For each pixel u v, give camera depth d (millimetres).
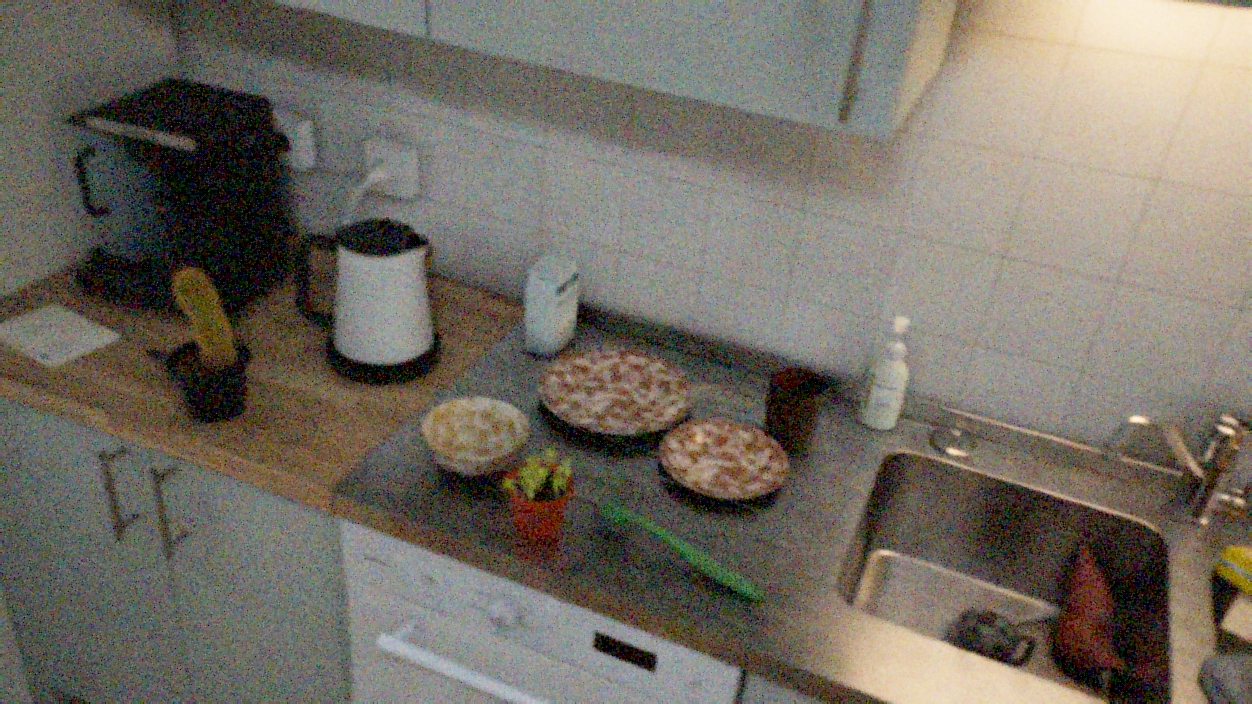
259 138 1779
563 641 1432
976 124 1496
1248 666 1332
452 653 1546
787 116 1239
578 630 1410
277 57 1927
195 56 2000
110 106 1681
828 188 1623
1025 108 1463
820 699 1274
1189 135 1404
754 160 1650
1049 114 1455
